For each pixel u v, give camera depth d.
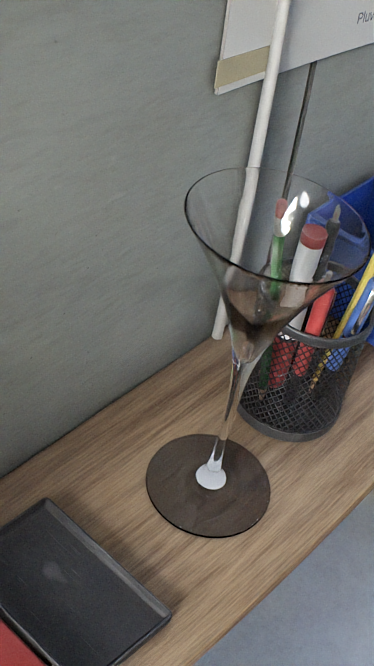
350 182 0.655
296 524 0.527
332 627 1.006
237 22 0.413
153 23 0.376
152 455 0.559
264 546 0.516
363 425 0.583
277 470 0.555
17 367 0.483
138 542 0.516
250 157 0.510
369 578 1.052
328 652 0.983
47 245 0.433
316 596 1.035
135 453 0.560
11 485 0.540
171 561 0.508
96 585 0.492
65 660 0.461
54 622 0.476
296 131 0.547
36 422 0.536
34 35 0.332
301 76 0.499
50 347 0.495
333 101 0.549
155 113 0.424
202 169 0.489
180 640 0.474
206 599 0.491
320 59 0.502
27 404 0.515
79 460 0.555
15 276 0.430
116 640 0.470
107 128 0.405
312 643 0.991
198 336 0.625
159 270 0.527
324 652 0.983
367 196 0.678
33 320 0.466
